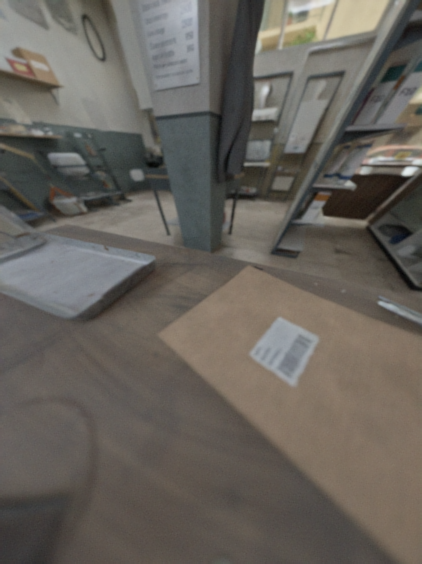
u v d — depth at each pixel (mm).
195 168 944
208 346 155
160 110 768
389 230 1811
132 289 227
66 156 2379
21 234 776
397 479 91
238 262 283
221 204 1322
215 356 147
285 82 2362
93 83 2673
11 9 1822
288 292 213
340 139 840
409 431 106
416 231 1410
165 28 559
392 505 84
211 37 553
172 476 95
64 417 117
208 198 1086
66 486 92
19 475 96
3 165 2232
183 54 593
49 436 109
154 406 121
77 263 279
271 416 113
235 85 662
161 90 705
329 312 187
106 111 2988
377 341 158
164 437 108
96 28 2442
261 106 2471
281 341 157
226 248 1822
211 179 989
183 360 148
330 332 165
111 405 122
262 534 80
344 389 125
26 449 104
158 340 165
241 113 724
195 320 179
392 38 567
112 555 76
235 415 117
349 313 186
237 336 163
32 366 145
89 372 141
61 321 184
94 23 2404
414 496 86
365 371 134
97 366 145
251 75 656
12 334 171
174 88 684
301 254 1704
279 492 90
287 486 92
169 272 260
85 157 2737
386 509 83
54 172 2721
